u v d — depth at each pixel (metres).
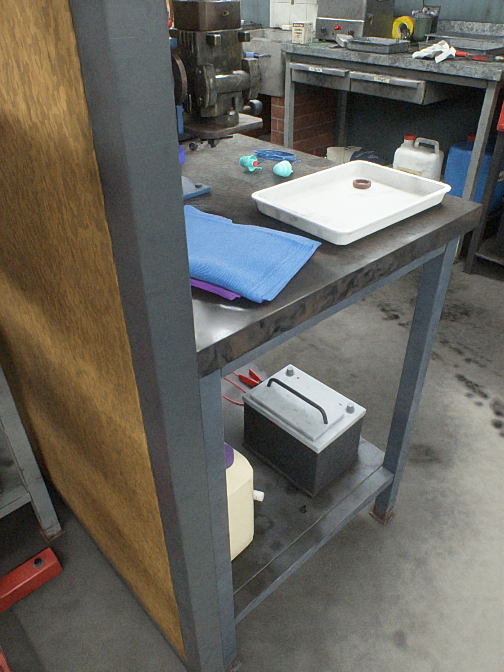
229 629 1.003
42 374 0.896
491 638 1.155
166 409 0.543
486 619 1.189
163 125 0.399
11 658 1.128
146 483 0.689
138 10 0.349
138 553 0.895
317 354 2.007
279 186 0.902
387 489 1.330
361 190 0.959
